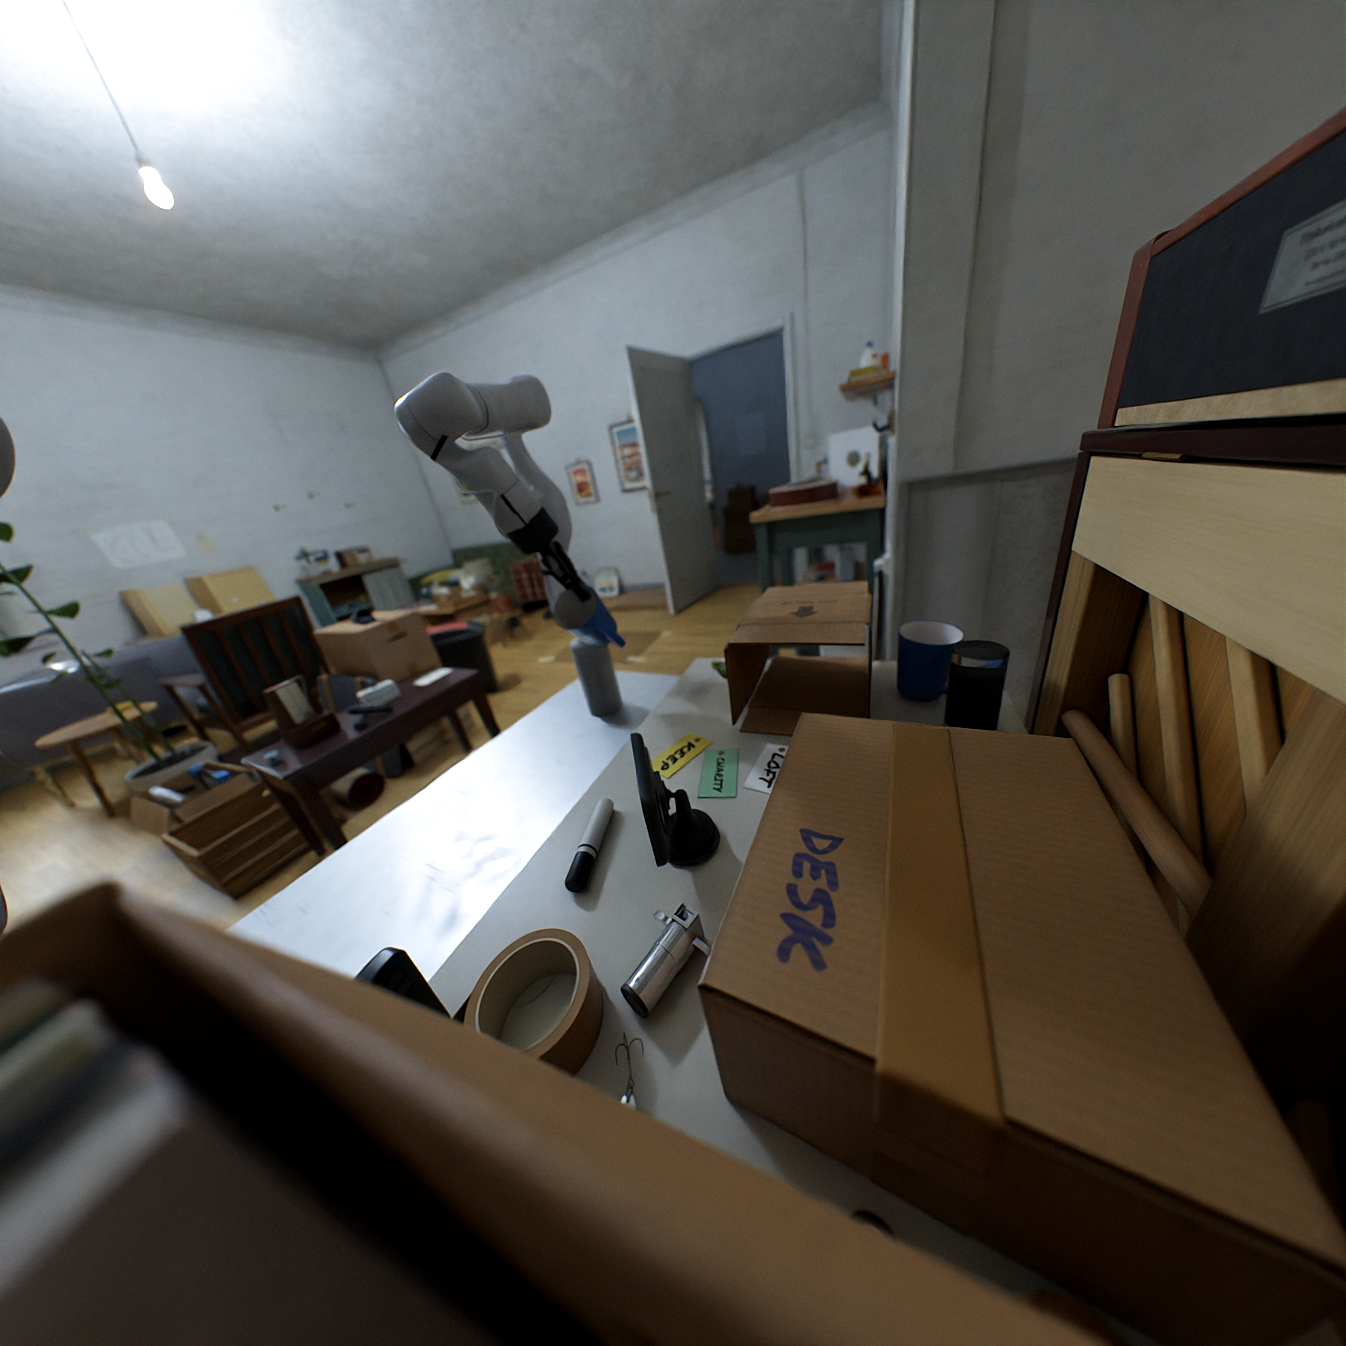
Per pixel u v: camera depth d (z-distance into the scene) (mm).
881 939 242
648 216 3212
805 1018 214
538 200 2845
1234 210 283
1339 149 219
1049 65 956
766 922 262
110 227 2424
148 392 3309
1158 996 199
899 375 1284
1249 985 284
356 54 1784
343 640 1996
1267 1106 164
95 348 3081
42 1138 64
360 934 606
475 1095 56
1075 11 914
